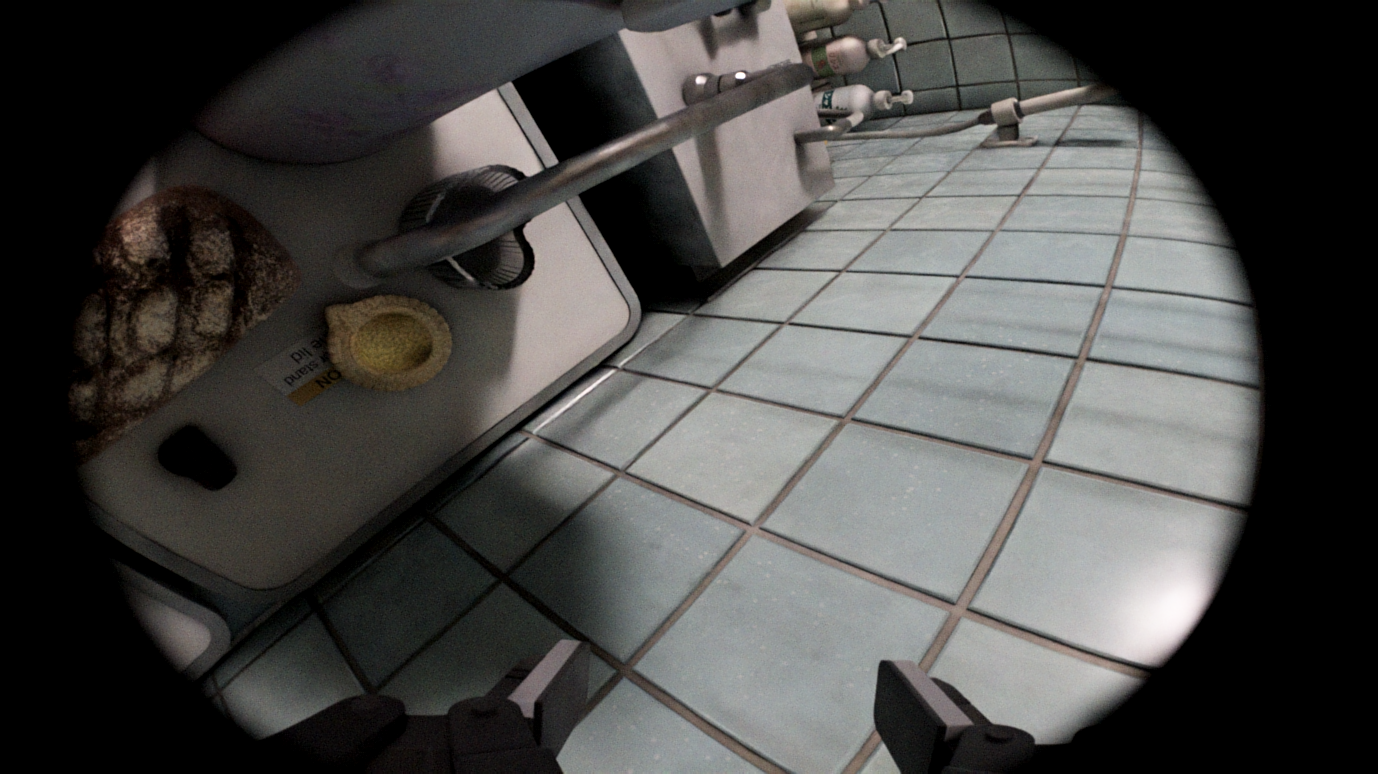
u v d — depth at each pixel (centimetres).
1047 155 58.0
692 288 54.6
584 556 29.7
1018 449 26.1
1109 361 28.9
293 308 28.9
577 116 42.1
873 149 80.3
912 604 21.5
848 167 75.7
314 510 32.9
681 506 30.6
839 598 22.9
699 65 38.6
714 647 22.8
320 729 6.6
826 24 78.3
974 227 47.7
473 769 5.6
